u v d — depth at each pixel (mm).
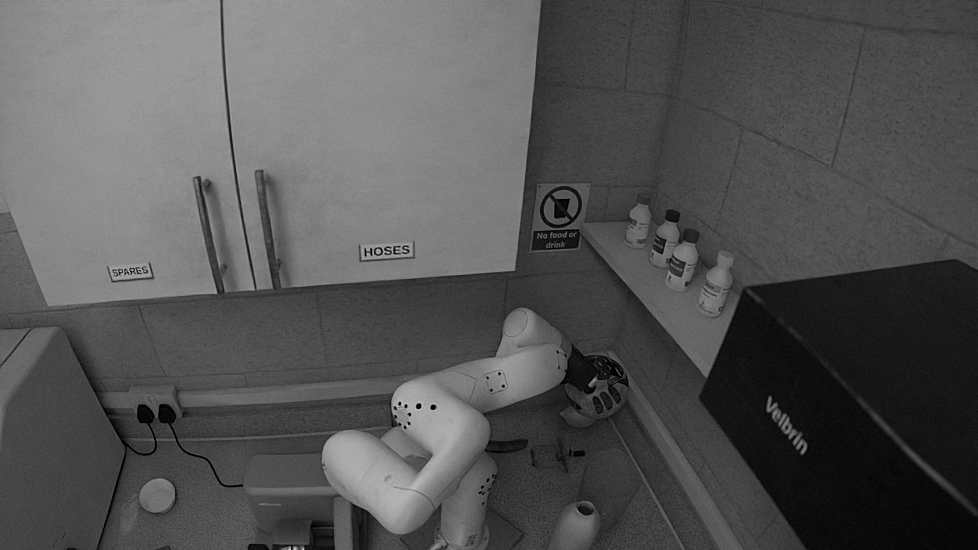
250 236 624
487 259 733
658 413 1148
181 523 943
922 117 434
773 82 691
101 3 408
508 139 640
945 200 419
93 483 859
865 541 199
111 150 505
